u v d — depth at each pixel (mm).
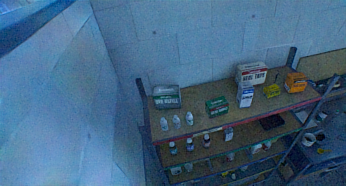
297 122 1243
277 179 2008
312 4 990
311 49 1240
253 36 1080
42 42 377
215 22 979
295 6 981
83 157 461
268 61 1240
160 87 1079
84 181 427
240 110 1007
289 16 1023
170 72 1152
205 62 1149
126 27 909
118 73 1084
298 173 1517
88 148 506
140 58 1047
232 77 1244
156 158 1038
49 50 402
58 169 338
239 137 1243
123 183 726
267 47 1157
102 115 697
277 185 1953
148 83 1177
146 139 893
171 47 1037
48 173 305
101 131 645
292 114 1310
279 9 979
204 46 1071
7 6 6485
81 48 614
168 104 1069
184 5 888
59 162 348
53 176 317
